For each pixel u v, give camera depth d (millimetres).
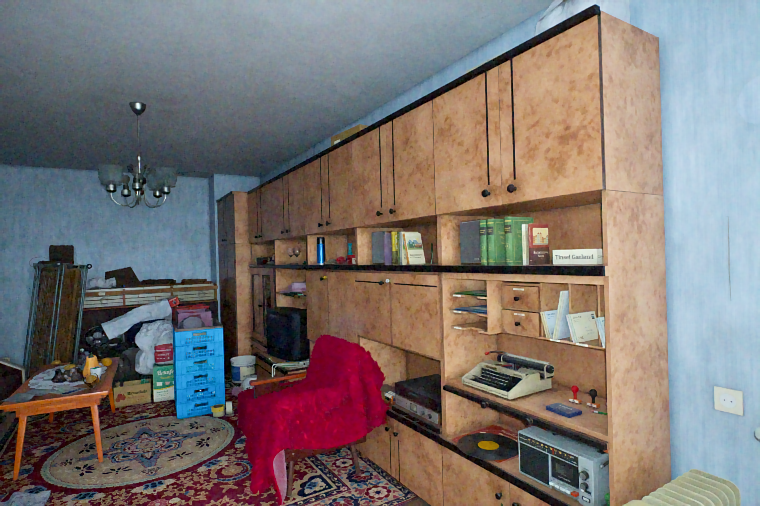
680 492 1405
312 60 2651
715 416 1571
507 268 1819
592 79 1496
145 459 3065
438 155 2208
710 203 1570
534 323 1906
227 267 5521
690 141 1620
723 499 1379
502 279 1889
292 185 3997
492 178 1899
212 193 6089
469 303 2327
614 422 1487
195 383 3995
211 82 2936
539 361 2054
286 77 2889
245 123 3835
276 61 2651
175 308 5246
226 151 4796
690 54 1614
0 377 3923
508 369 2045
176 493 2603
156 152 4755
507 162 1825
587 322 1811
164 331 4664
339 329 3226
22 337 5170
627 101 1562
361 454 3018
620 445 1504
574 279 1593
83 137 4120
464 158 2047
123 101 3235
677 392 1676
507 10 2162
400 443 2562
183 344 3849
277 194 4364
